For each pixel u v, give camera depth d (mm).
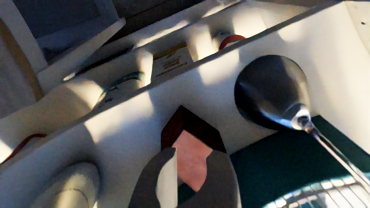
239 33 608
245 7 602
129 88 479
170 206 195
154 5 1018
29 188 291
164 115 302
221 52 311
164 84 297
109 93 487
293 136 310
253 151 310
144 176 176
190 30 591
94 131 293
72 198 256
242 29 608
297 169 277
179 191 308
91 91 577
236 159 310
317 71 322
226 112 313
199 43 598
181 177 258
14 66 302
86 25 848
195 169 259
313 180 267
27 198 292
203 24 593
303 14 322
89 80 574
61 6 734
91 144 294
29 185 291
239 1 663
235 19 602
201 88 304
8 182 288
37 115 569
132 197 161
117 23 835
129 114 296
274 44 310
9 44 302
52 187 268
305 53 317
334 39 319
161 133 298
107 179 302
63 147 290
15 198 290
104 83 579
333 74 325
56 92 567
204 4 954
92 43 541
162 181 184
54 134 298
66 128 296
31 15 727
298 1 391
